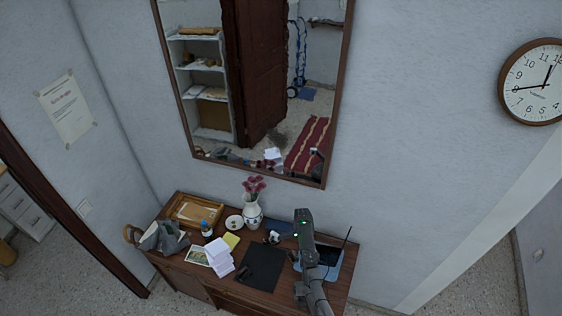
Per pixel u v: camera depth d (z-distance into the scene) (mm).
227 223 1501
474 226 1020
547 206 1869
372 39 659
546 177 715
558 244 1643
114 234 1577
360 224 1304
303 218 1123
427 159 888
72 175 1174
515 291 1995
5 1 597
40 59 824
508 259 2194
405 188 1028
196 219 1529
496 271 2128
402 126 833
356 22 638
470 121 716
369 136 915
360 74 755
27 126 879
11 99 776
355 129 916
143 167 1632
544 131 618
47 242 2421
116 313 1995
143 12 802
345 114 885
